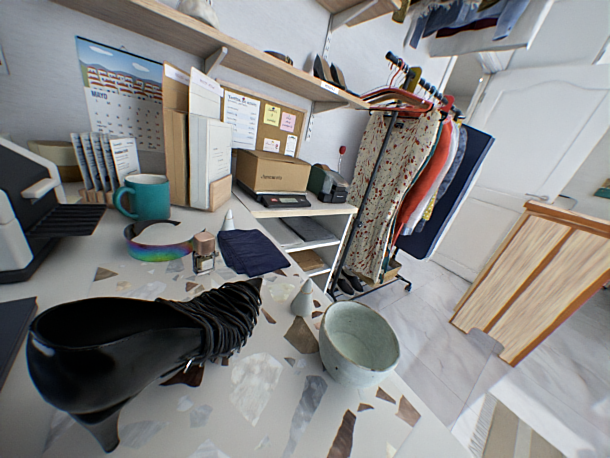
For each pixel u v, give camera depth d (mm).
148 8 410
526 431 925
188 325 239
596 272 979
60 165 519
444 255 2366
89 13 504
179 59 666
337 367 198
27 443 144
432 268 2290
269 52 627
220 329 189
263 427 181
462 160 1123
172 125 465
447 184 1102
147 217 440
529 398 1087
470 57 2936
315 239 978
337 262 1835
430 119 868
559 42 1674
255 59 574
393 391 235
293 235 973
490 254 2025
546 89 1641
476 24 974
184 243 356
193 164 503
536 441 894
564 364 1373
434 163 966
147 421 168
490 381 1134
